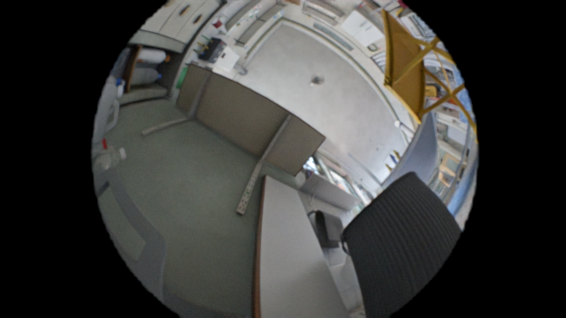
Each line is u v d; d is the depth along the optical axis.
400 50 0.167
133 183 0.096
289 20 1.195
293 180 0.723
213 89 0.496
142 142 0.186
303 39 1.597
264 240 0.198
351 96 2.155
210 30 0.514
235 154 0.582
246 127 0.600
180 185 0.246
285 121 0.567
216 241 0.199
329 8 0.488
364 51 1.116
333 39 1.328
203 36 0.488
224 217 0.277
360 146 2.689
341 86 2.075
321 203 0.672
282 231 0.256
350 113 2.336
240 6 0.402
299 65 1.922
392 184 0.157
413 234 0.058
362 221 0.174
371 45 0.844
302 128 0.601
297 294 0.085
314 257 0.200
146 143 0.204
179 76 0.447
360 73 1.848
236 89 0.508
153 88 0.310
